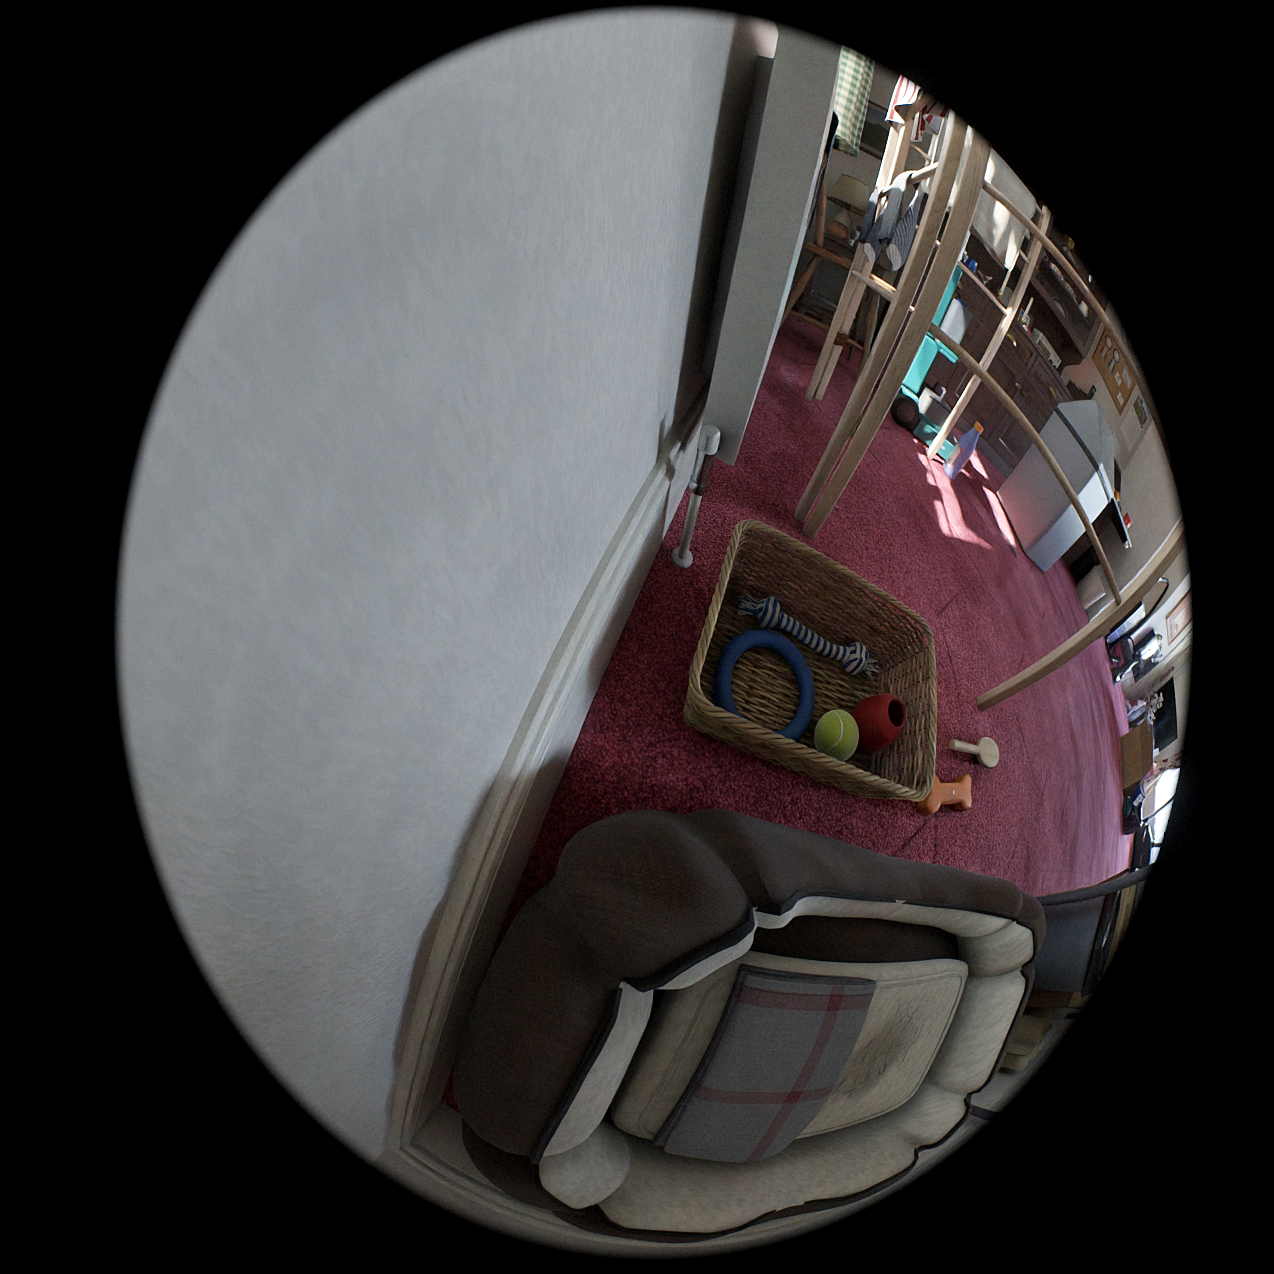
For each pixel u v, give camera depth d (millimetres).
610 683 439
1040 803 381
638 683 445
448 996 159
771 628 491
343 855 80
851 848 303
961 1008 161
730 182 180
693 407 459
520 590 191
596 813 373
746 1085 147
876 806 396
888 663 462
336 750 77
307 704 62
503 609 179
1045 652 602
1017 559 783
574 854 226
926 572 611
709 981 231
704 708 307
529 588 202
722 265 290
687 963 155
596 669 383
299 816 57
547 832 354
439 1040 141
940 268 146
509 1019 129
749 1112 126
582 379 162
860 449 408
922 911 258
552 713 275
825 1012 185
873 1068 149
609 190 85
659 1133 126
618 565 340
